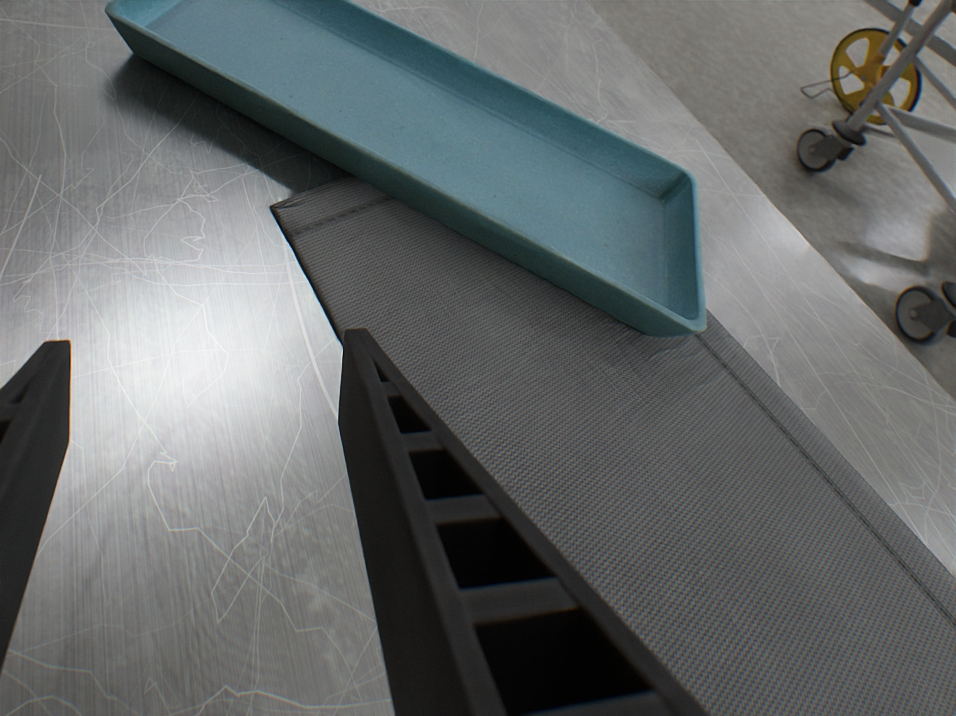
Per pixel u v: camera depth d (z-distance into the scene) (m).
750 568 0.198
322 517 0.180
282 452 0.189
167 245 0.229
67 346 0.102
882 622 0.197
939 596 0.208
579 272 0.242
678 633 0.180
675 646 0.177
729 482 0.217
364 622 0.165
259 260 0.234
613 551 0.191
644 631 0.178
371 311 0.229
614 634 0.062
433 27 0.383
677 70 2.382
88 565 0.159
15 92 0.261
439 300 0.240
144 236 0.229
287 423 0.195
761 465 0.225
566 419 0.218
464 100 0.326
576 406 0.223
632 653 0.060
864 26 3.260
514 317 0.244
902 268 1.874
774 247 0.319
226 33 0.315
